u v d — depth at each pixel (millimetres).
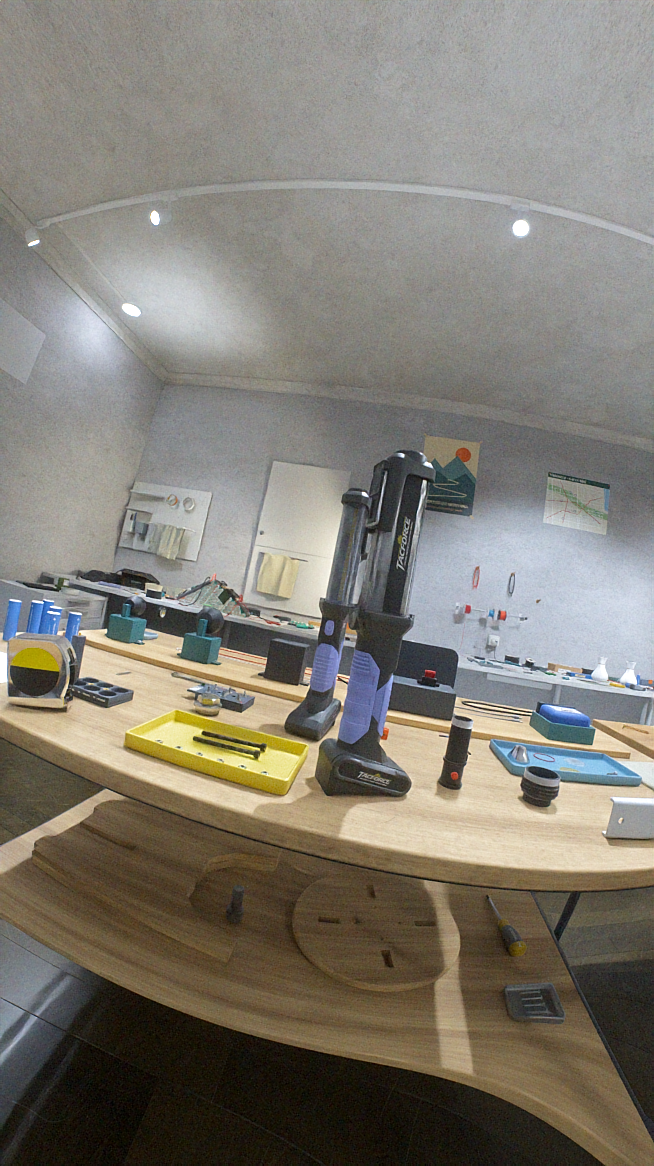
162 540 2882
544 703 687
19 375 1877
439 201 1331
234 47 782
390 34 715
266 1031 328
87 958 367
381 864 269
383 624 364
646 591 2574
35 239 1482
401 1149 396
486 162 1102
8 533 2032
